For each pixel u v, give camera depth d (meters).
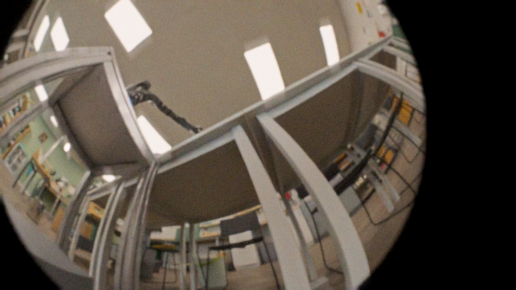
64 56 0.081
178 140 2.911
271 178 0.633
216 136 0.442
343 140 0.566
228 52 1.978
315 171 0.172
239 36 1.815
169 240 2.148
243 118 0.412
